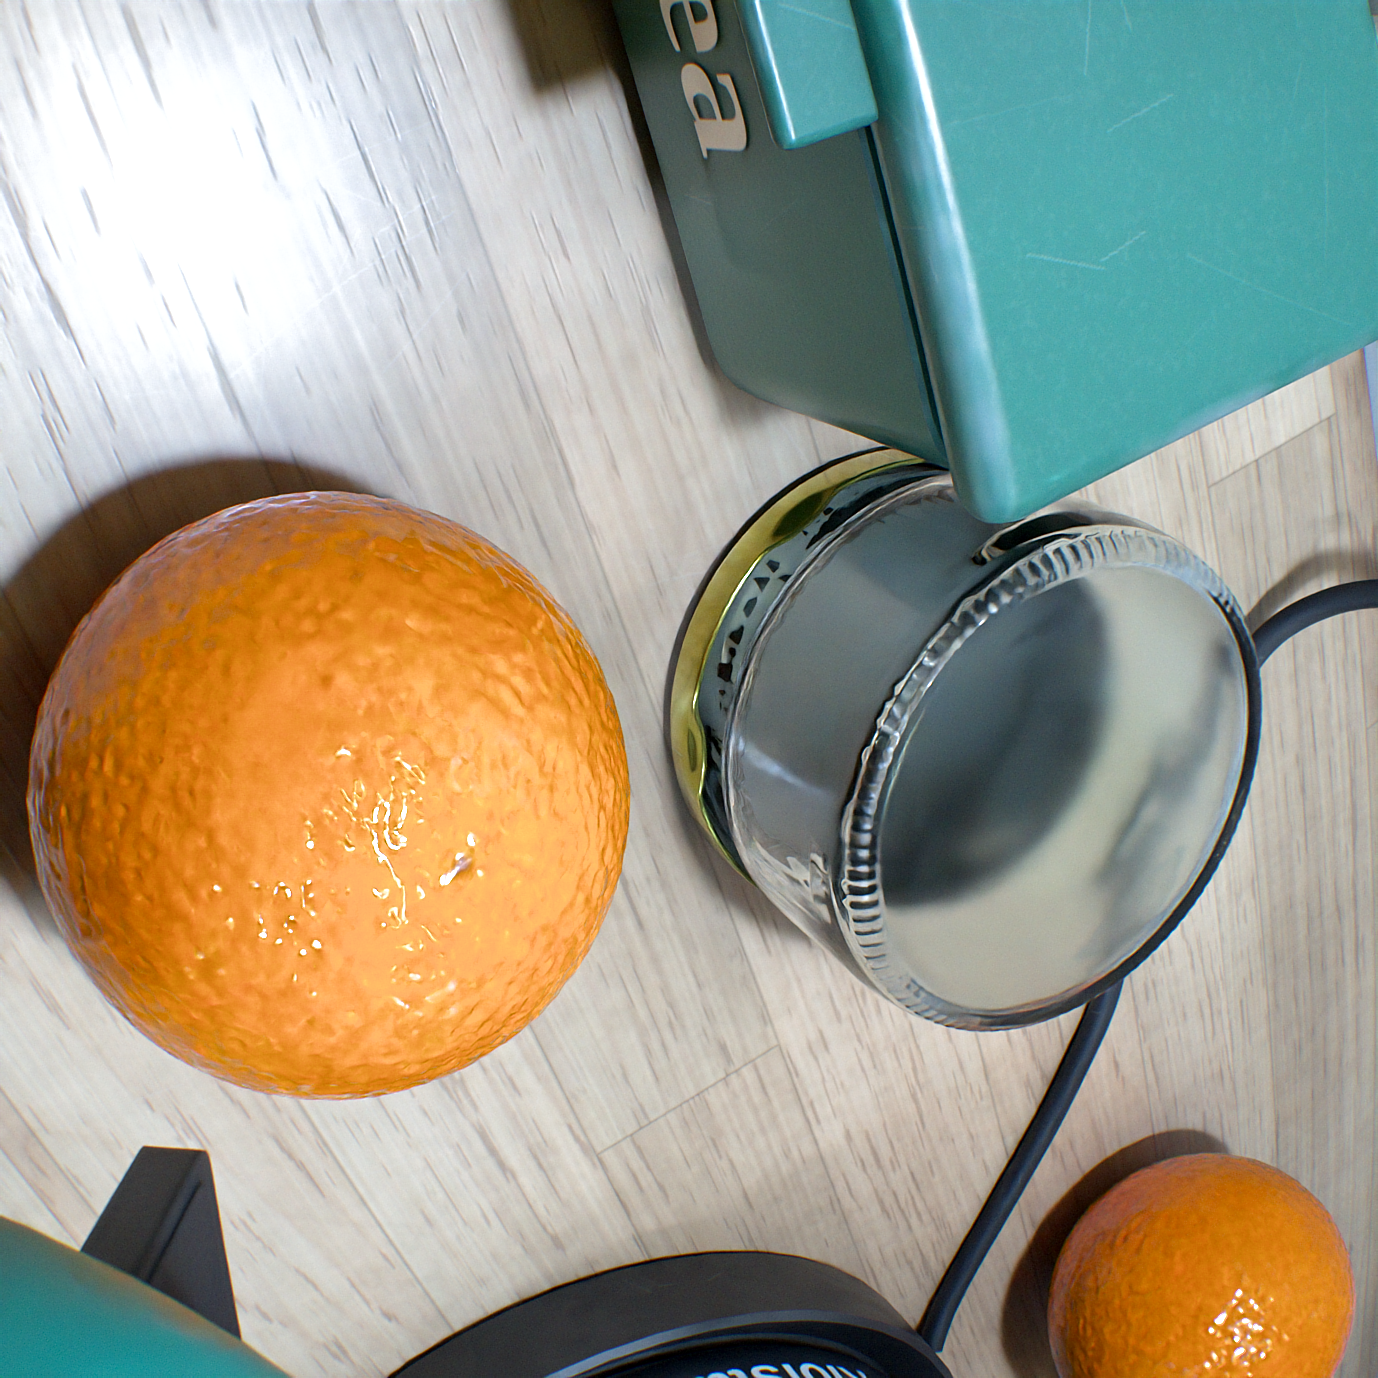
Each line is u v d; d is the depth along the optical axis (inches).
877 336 7.50
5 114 7.12
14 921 8.70
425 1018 6.67
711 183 8.27
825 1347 12.64
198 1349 2.37
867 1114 12.62
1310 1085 15.91
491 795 6.54
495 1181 11.07
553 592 9.65
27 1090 9.09
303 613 6.48
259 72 7.70
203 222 7.87
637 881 10.71
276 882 6.21
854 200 7.07
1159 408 7.50
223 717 6.26
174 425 8.20
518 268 8.81
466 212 8.54
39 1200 9.38
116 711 6.42
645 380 9.43
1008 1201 13.63
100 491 8.12
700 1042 11.49
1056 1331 13.45
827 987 11.89
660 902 10.87
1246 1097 15.33
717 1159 12.01
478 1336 11.30
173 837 6.23
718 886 11.05
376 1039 6.64
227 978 6.36
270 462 8.53
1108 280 7.08
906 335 7.26
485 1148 10.92
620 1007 11.03
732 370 9.23
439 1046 6.88
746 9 6.03
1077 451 7.34
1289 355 7.81
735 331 8.90
